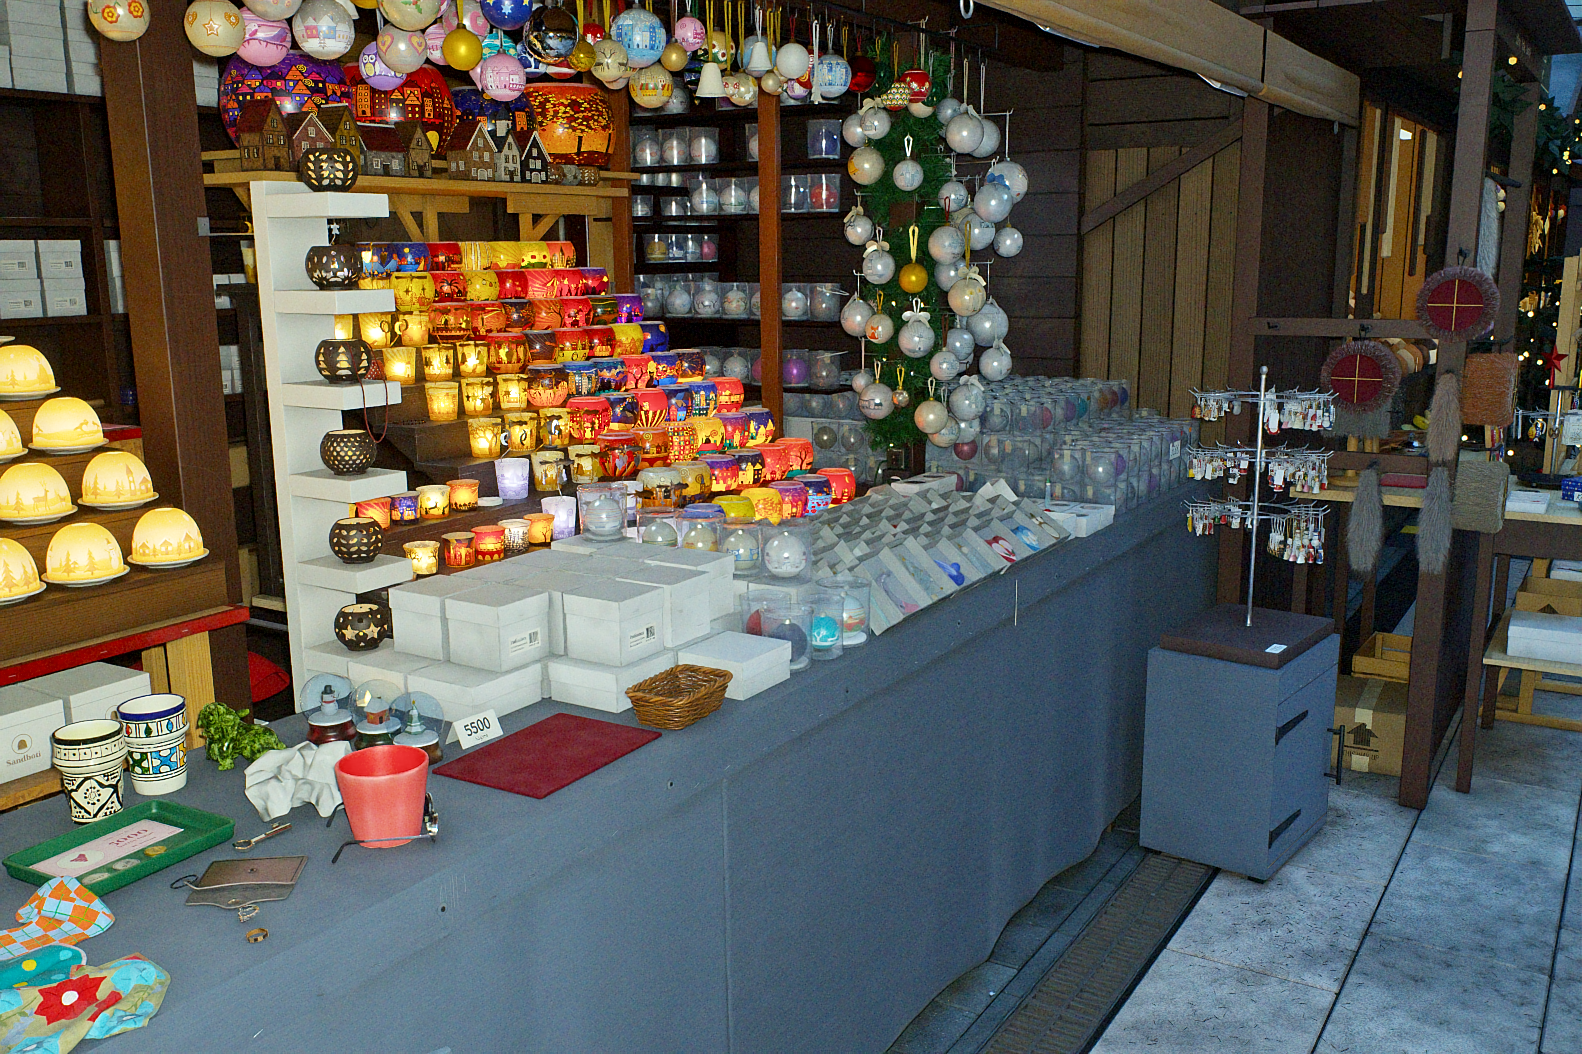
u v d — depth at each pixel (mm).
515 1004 1734
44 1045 1201
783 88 3321
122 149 2267
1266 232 4031
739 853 2142
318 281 2218
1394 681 4481
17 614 1899
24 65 3761
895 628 2560
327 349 2233
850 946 2488
